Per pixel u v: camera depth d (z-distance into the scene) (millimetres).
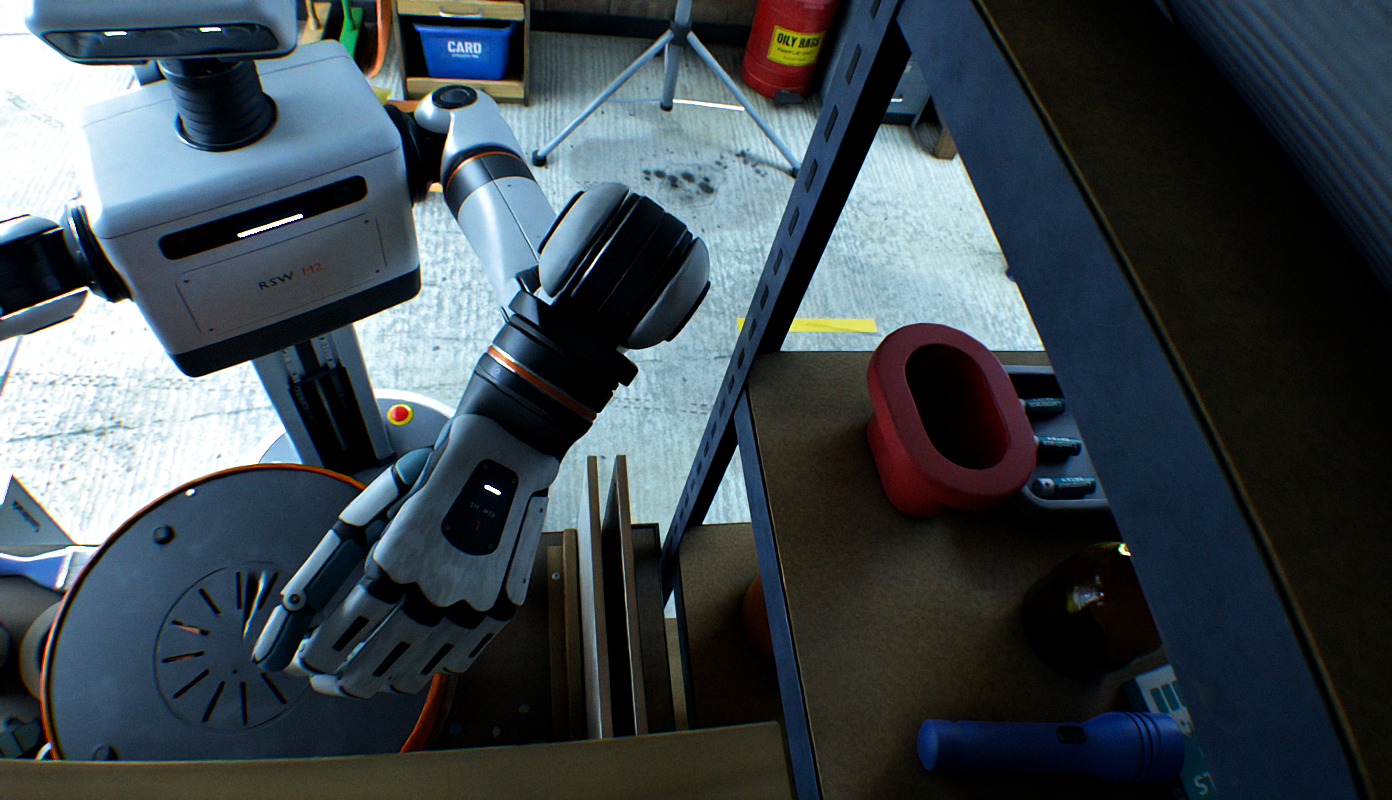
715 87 2877
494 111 859
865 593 536
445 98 847
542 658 818
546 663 816
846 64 409
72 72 2394
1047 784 483
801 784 489
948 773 478
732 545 925
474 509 350
